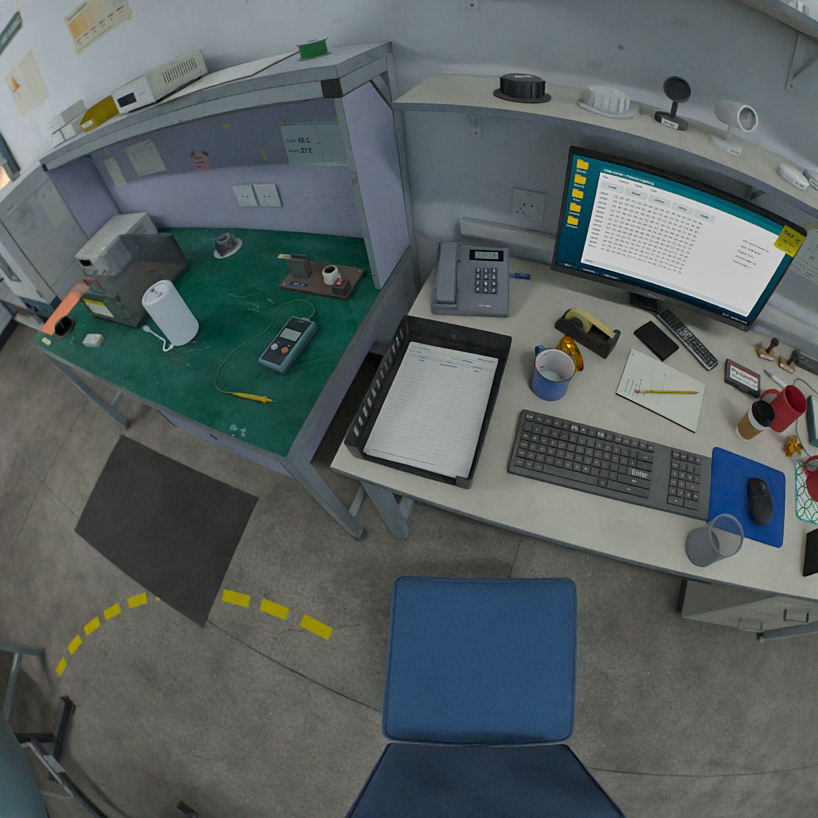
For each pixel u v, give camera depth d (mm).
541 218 974
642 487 733
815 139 439
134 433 1832
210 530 1545
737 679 1037
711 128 560
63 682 1155
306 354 977
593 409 849
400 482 805
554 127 751
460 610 929
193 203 1270
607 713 1083
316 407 913
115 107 824
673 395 841
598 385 878
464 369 919
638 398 845
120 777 944
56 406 2006
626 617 1253
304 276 1101
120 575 1450
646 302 985
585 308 997
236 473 1675
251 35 697
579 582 1343
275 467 997
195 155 1055
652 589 1289
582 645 1227
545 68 633
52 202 1127
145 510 1604
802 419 775
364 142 747
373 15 618
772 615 847
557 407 859
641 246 767
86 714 1088
